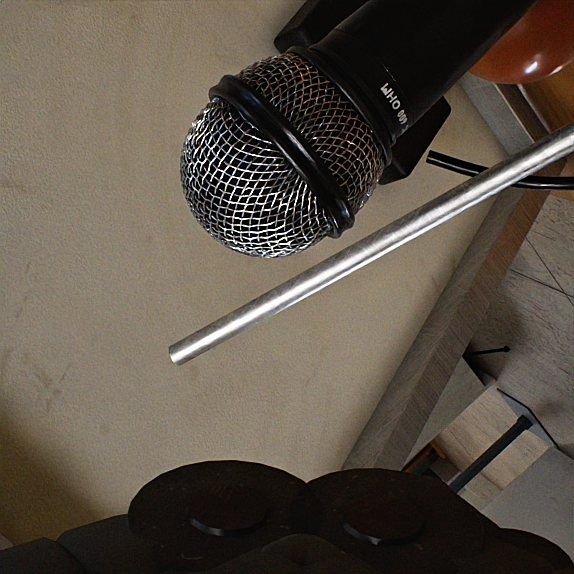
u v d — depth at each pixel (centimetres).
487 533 16.5
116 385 39.8
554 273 363.2
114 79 42.0
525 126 55.5
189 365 42.0
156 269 41.8
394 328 49.5
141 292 41.2
